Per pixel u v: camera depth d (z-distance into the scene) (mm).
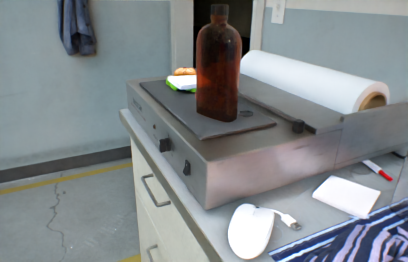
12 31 1845
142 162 908
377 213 521
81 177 2228
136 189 1078
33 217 1824
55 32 1948
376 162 684
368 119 612
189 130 575
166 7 2197
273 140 538
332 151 599
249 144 523
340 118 587
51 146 2209
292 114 619
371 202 530
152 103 714
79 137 2275
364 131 621
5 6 1785
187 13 2119
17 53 1900
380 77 851
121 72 2230
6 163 2116
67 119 2186
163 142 612
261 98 712
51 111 2118
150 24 2192
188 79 795
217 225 489
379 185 600
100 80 2186
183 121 598
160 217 818
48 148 2205
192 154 513
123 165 2392
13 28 1842
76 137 2265
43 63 1984
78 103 2178
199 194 516
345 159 629
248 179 522
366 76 889
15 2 1799
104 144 2384
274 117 638
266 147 514
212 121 598
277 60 889
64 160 2287
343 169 654
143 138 781
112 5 2035
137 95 798
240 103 697
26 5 1827
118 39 2134
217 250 442
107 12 2038
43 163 2226
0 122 2003
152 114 697
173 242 740
